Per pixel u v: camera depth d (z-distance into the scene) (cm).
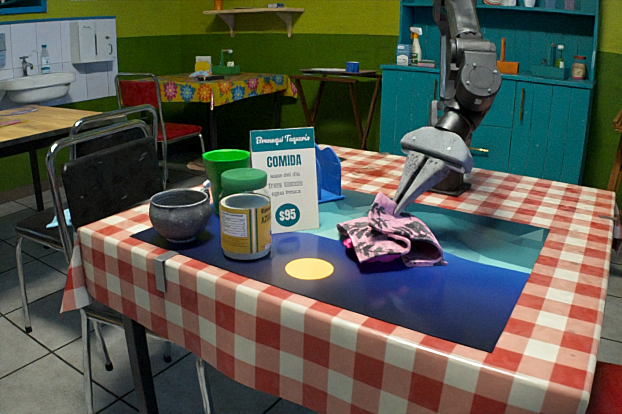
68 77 310.2
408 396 55.2
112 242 80.1
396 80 295.7
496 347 53.0
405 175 76.8
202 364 110.0
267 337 65.0
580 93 241.0
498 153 273.7
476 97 69.5
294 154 82.8
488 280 67.7
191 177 386.4
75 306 87.9
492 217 91.0
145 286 77.4
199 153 459.2
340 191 99.9
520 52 289.6
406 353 54.4
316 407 63.8
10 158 324.8
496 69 69.5
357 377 58.7
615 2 251.9
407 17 312.8
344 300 63.0
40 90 296.4
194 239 80.2
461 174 104.6
